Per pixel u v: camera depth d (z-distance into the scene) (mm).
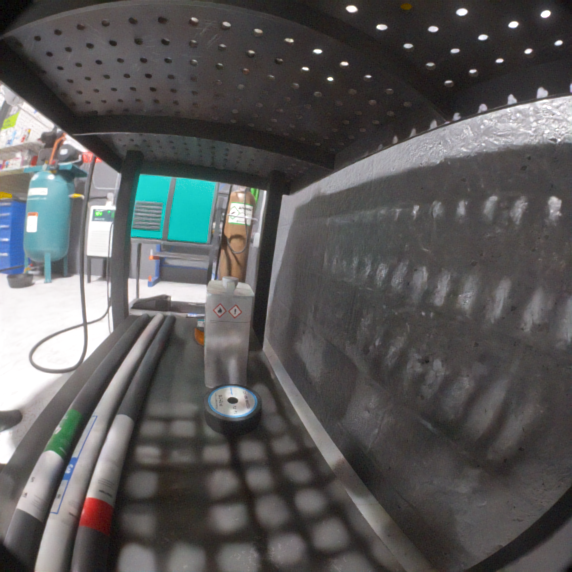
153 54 186
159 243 932
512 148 186
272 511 191
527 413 158
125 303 696
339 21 144
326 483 247
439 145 315
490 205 240
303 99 349
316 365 724
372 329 490
